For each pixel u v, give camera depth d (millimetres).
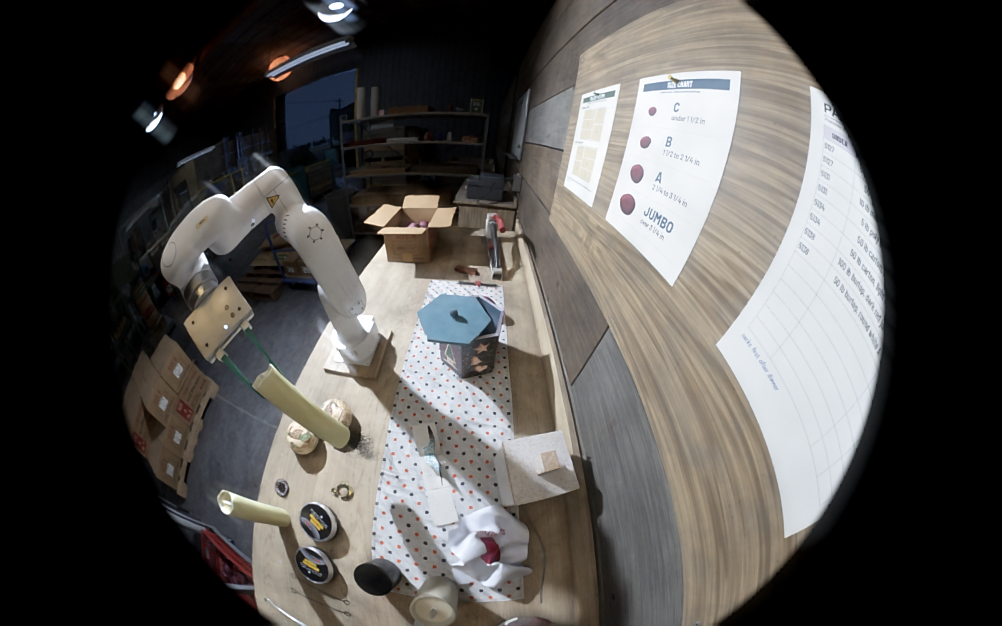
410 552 274
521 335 800
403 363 653
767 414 83
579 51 430
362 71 4377
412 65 4597
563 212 625
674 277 226
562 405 522
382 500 355
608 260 388
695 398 174
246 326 226
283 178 260
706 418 152
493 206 1600
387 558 249
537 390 639
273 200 258
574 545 296
